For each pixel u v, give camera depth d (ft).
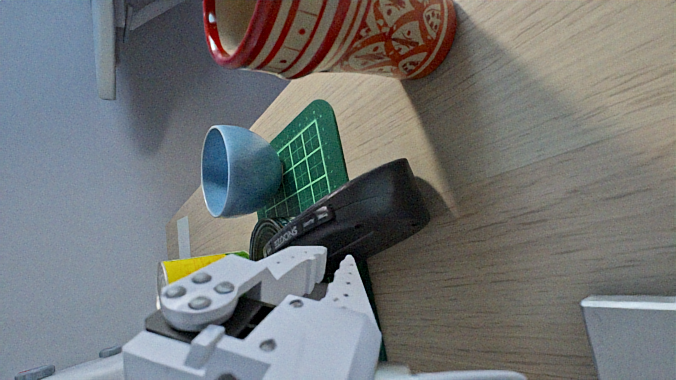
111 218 2.839
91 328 2.568
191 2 3.877
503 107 0.534
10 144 2.586
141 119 3.200
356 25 0.446
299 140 1.027
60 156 2.750
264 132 1.247
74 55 3.015
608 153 0.428
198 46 3.773
